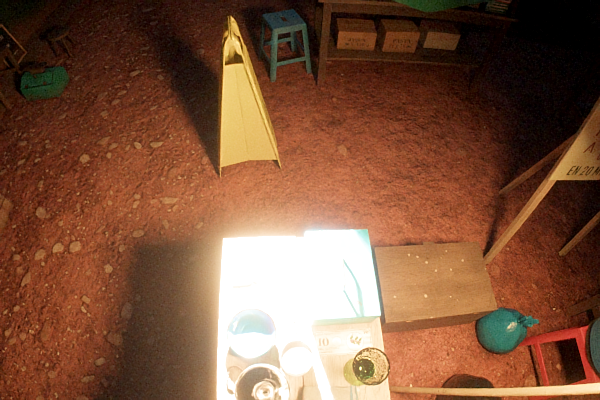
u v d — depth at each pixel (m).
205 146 2.246
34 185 2.023
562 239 1.970
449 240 1.948
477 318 1.571
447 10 2.031
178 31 3.049
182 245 1.858
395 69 2.812
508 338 1.456
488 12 2.057
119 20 3.210
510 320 1.475
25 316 1.552
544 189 1.345
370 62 2.847
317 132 2.354
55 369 1.426
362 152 2.276
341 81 2.680
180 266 1.790
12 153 2.173
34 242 1.801
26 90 2.389
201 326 1.626
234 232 1.916
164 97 2.512
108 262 1.772
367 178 2.160
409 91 2.656
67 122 2.354
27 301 1.600
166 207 1.982
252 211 1.999
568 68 3.145
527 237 1.972
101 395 1.394
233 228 1.930
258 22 3.151
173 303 1.680
